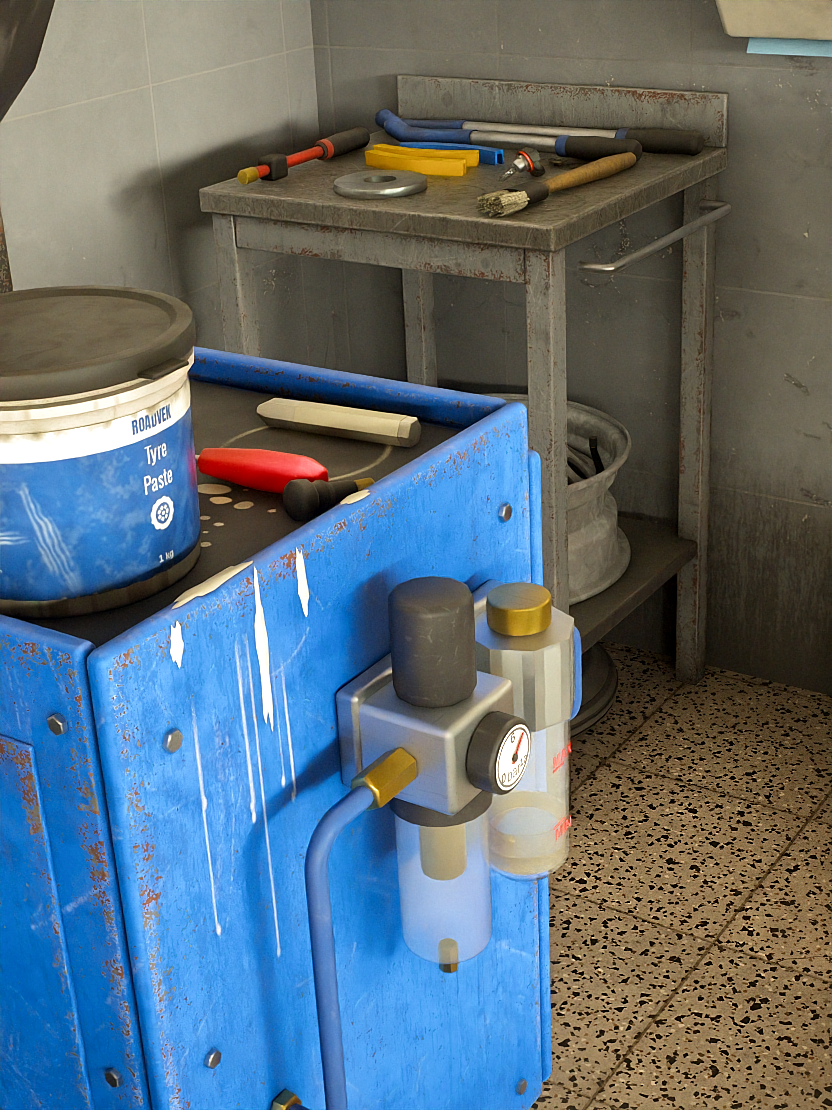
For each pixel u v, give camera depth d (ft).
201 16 7.735
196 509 2.396
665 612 8.554
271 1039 2.525
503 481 2.785
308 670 2.415
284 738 2.398
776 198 7.395
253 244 7.056
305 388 3.025
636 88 7.438
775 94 7.221
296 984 2.553
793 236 7.417
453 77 8.073
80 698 2.094
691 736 7.913
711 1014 6.142
